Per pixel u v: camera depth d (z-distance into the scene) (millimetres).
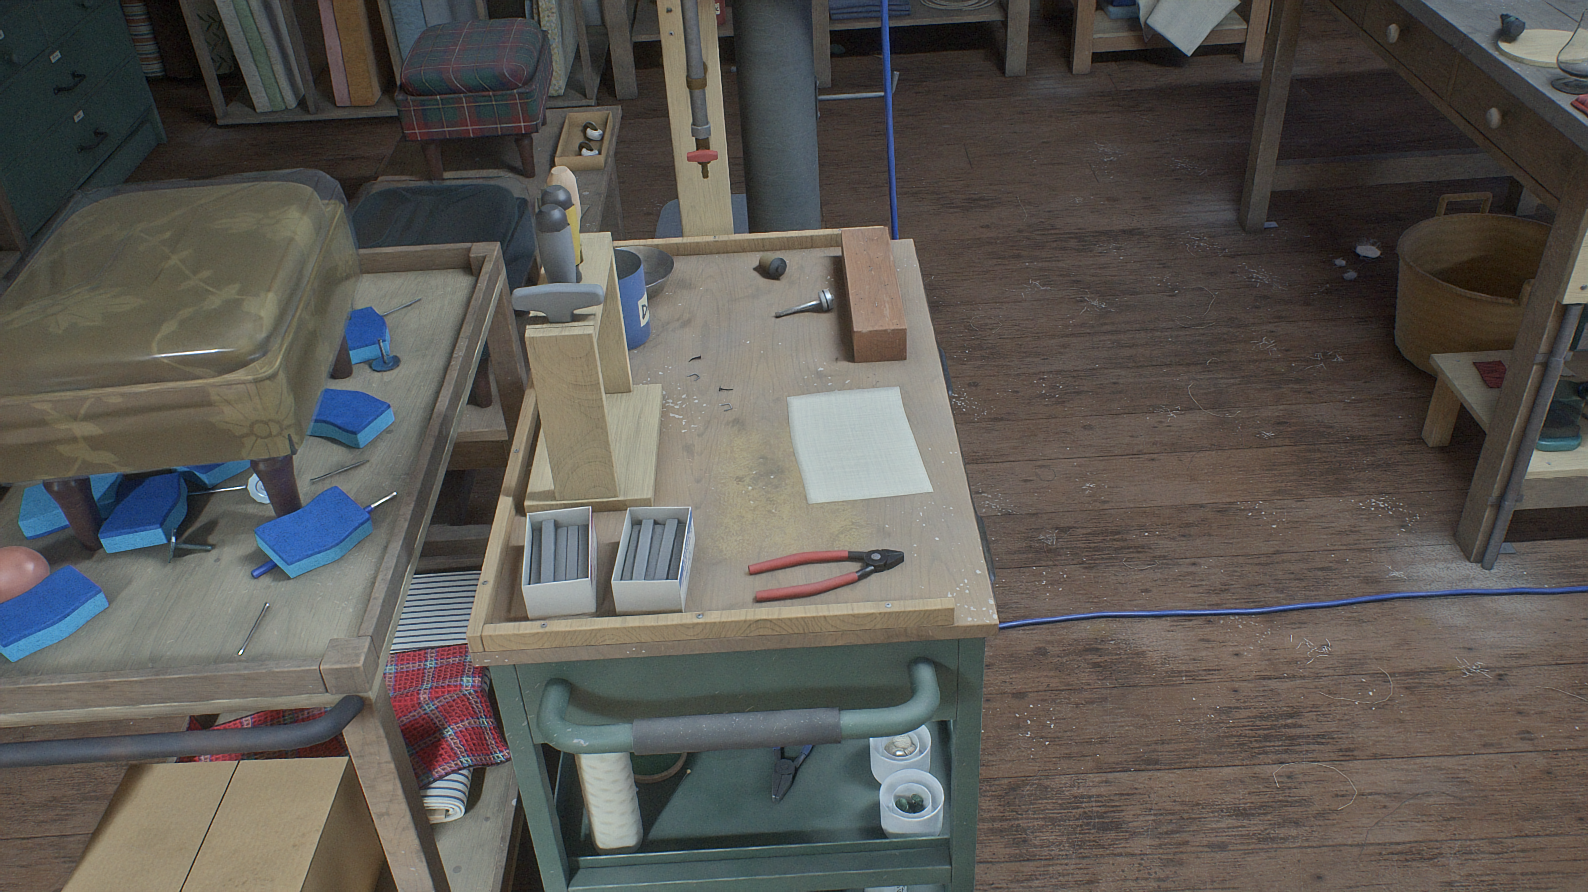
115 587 1408
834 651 1235
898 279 1734
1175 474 2752
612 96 4636
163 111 4706
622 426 1462
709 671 1245
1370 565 2500
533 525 1310
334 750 1926
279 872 1568
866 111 4416
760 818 1518
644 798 1550
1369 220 3614
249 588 1396
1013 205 3798
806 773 1568
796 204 1949
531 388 1522
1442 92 2504
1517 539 2541
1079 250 3560
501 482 2841
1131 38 4531
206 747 1181
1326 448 2800
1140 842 2023
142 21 4839
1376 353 3083
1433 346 2943
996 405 2986
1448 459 2750
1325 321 3208
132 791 1679
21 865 2095
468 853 1824
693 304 1706
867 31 5053
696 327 1659
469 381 1715
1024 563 2549
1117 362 3106
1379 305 3255
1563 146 2132
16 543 1478
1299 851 1999
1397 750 2144
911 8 4625
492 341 1999
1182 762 2142
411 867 1419
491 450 2341
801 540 1314
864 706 1278
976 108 4390
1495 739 2154
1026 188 3883
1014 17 4485
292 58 4583
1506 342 2842
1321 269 3411
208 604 1379
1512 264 3099
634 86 4580
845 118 4376
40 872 2082
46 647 1339
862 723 1157
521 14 5047
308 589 1390
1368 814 2047
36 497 1498
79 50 3964
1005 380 3067
